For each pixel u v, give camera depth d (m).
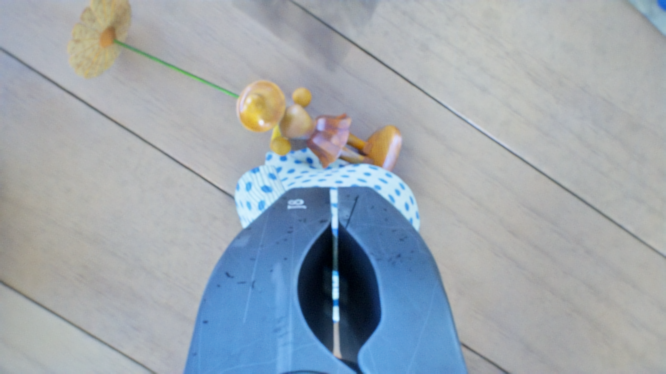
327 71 0.309
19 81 0.300
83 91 0.302
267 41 0.306
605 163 0.323
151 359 0.316
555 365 0.331
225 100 0.307
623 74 0.320
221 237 0.313
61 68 0.301
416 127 0.315
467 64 0.314
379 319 0.129
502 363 0.329
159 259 0.312
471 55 0.313
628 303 0.331
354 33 0.308
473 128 0.317
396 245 0.143
